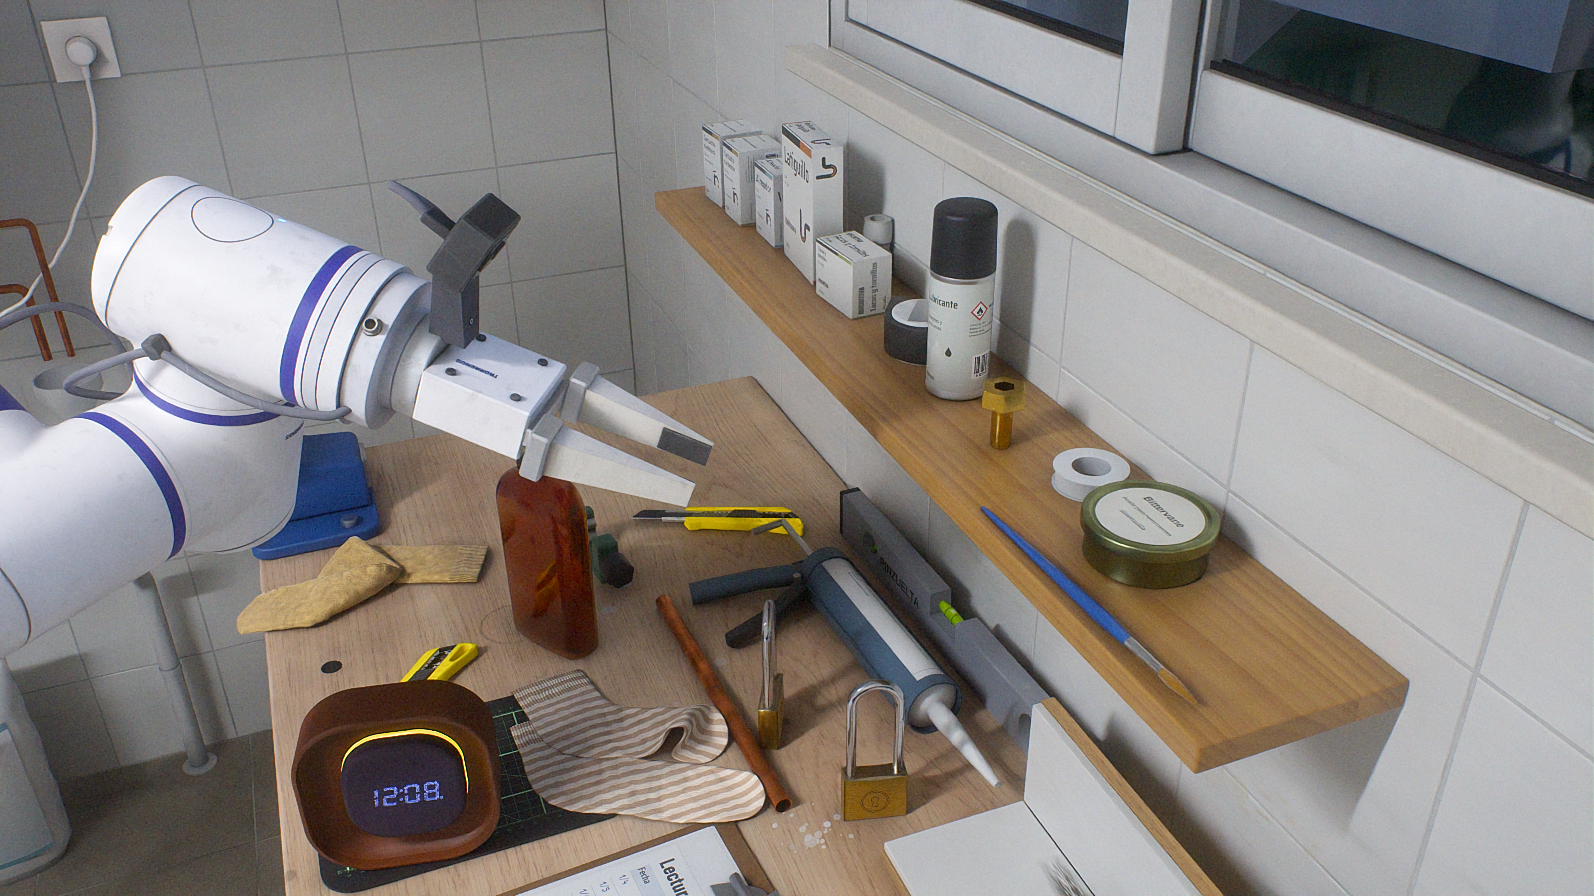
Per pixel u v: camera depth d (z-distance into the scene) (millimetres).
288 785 1072
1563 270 628
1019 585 831
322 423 2219
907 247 1217
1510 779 671
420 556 1349
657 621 1260
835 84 1210
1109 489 846
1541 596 632
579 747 1096
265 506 845
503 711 1144
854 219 1320
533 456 740
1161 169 848
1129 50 860
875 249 1157
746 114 1559
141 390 781
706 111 1701
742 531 1397
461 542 1385
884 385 1046
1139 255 822
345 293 734
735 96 1584
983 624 1164
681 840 1009
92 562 728
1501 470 596
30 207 1907
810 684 1175
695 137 1768
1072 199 888
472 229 706
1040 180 924
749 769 1082
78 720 2293
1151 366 893
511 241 2200
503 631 1249
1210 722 694
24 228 1916
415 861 989
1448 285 668
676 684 1178
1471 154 673
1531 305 644
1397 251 710
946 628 1198
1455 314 652
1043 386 1034
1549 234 632
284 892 2106
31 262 1940
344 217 2080
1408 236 712
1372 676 725
